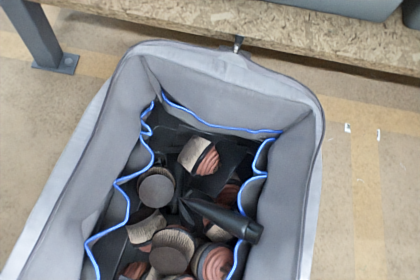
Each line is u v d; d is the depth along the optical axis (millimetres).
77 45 683
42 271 343
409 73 517
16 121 605
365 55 504
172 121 607
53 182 364
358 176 644
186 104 483
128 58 442
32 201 555
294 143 449
